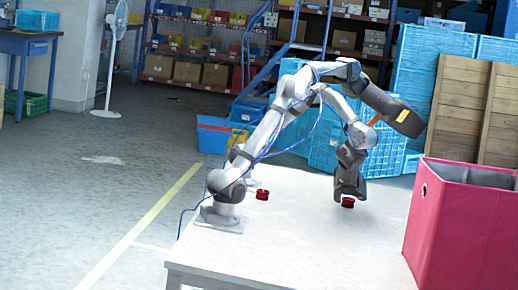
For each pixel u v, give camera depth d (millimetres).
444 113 6585
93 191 4549
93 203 4303
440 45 6619
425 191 1837
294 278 1622
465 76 6532
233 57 9267
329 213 2179
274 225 1999
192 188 4899
